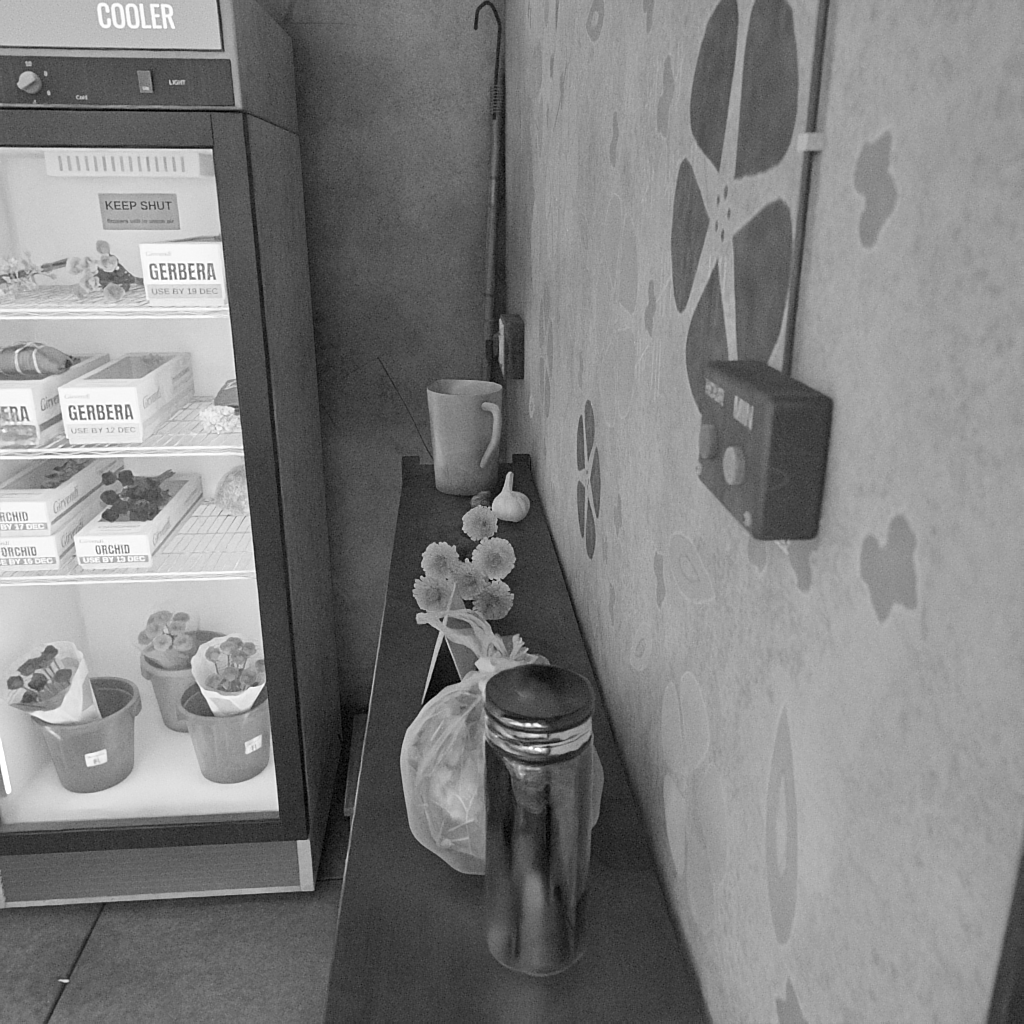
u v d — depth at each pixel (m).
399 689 0.907
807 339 0.379
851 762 0.347
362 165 2.176
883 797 0.322
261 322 1.632
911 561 0.296
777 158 0.406
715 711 0.526
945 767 0.281
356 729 2.312
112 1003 1.834
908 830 0.305
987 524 0.256
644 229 0.683
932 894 0.291
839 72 0.344
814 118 0.359
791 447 0.356
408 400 2.366
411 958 0.588
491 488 1.511
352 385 2.344
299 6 2.062
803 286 0.382
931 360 0.283
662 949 0.594
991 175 0.251
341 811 2.392
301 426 2.036
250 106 1.586
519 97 1.753
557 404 1.245
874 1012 0.335
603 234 0.860
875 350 0.319
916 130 0.289
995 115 0.249
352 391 2.349
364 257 2.244
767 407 0.352
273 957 1.938
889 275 0.308
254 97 1.622
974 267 0.259
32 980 1.890
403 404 2.369
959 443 0.269
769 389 0.365
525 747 0.520
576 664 0.954
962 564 0.269
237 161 1.544
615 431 0.821
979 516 0.259
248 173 1.554
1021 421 0.240
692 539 0.567
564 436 1.187
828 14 0.353
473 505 1.425
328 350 2.312
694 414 0.556
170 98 1.508
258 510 1.745
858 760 0.341
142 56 1.489
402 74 2.119
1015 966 0.183
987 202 0.253
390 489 2.441
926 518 0.288
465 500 1.473
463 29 2.097
